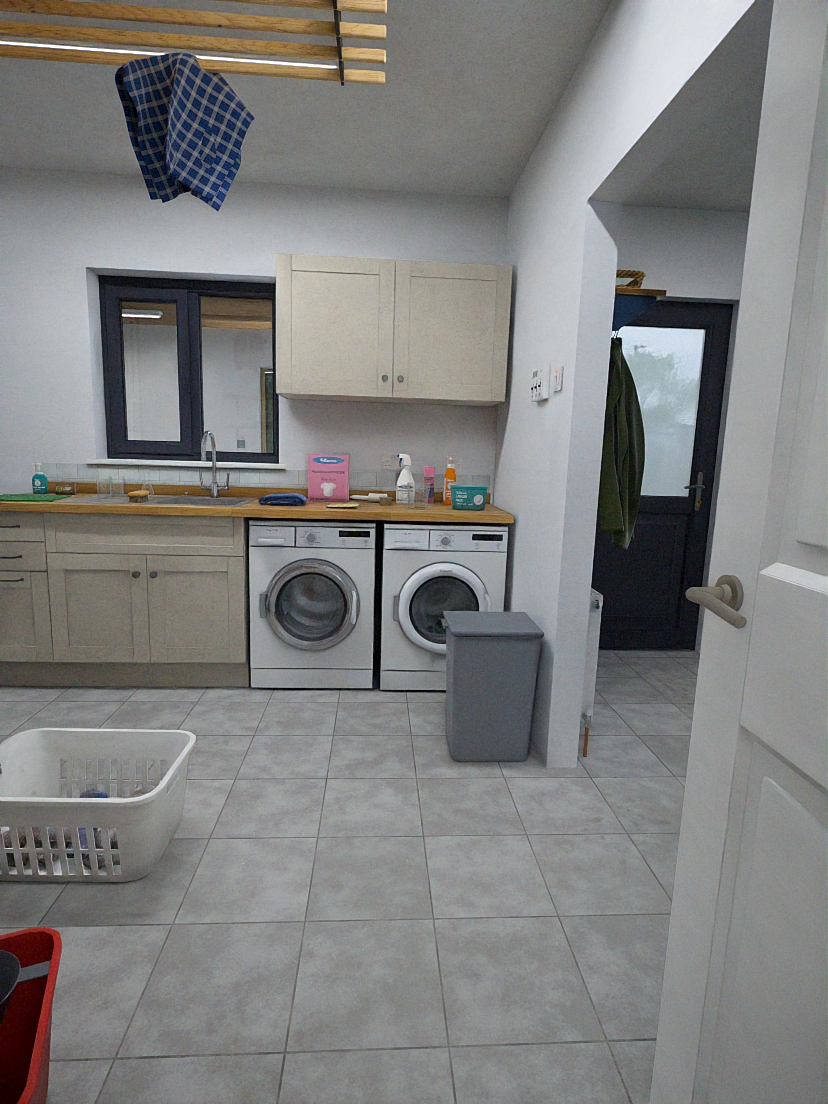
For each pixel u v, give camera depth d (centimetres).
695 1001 84.4
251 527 276.3
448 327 292.3
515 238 297.5
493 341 294.6
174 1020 122.7
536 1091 111.2
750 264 75.3
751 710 73.3
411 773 219.7
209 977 132.9
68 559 271.7
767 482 71.2
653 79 148.5
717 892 79.6
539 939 146.1
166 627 280.3
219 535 274.9
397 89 223.5
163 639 280.4
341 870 167.9
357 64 209.8
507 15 184.1
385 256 315.7
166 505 273.5
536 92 222.7
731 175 282.6
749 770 75.1
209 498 315.1
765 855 71.0
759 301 73.4
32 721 251.0
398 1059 116.2
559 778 219.4
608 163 177.0
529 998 130.2
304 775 216.1
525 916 153.3
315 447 329.4
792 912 66.2
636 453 219.2
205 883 161.3
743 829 76.2
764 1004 70.6
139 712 262.5
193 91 160.5
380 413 328.6
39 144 273.6
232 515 271.2
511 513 293.6
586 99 197.4
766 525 71.5
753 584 73.4
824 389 63.1
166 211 305.6
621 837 186.4
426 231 314.9
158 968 134.7
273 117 245.2
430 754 233.9
